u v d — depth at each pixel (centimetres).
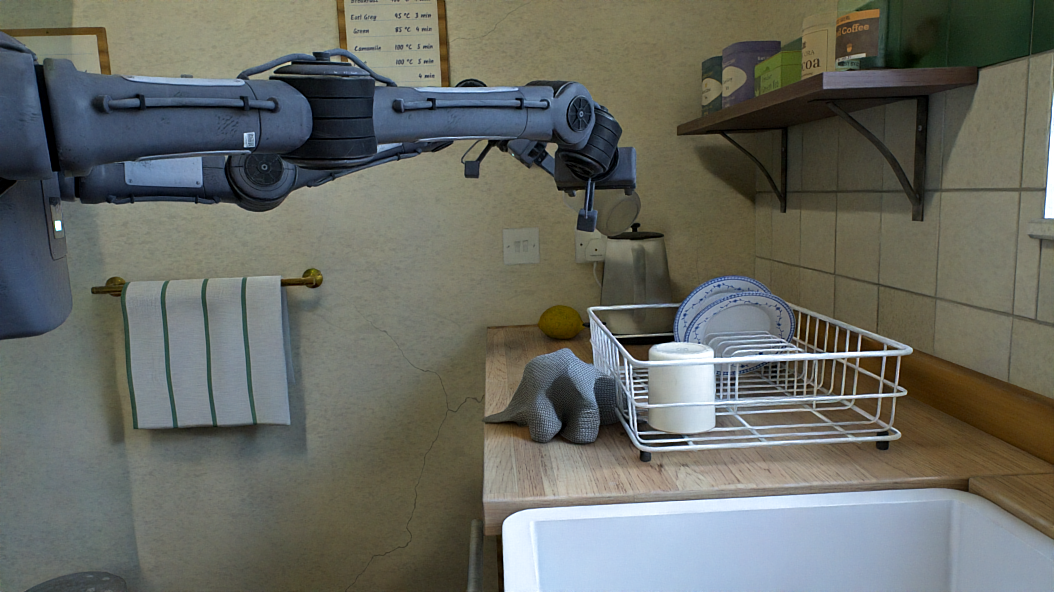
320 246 169.1
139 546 178.0
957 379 94.4
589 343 149.5
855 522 73.3
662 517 72.5
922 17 103.5
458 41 163.6
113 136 54.1
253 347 163.2
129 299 159.8
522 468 83.0
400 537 180.3
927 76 91.7
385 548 180.6
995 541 68.0
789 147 150.7
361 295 171.2
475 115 74.3
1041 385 83.9
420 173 167.6
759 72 128.0
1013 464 78.9
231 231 167.8
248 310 161.8
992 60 89.6
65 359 170.7
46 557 177.5
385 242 169.6
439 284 171.5
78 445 173.8
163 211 166.6
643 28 164.8
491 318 173.2
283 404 165.3
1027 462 79.4
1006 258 88.7
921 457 81.8
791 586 74.0
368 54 161.9
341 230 168.8
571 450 88.2
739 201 171.4
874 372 115.0
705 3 164.5
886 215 114.9
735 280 108.4
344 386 174.2
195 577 179.8
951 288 99.5
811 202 141.4
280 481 177.0
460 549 181.4
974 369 95.5
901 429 91.2
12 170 51.1
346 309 171.5
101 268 167.9
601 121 87.0
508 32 163.8
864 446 85.8
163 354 162.0
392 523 179.7
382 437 176.4
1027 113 84.3
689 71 166.6
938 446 85.0
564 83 81.0
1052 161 81.8
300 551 179.9
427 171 167.6
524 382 97.7
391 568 181.4
